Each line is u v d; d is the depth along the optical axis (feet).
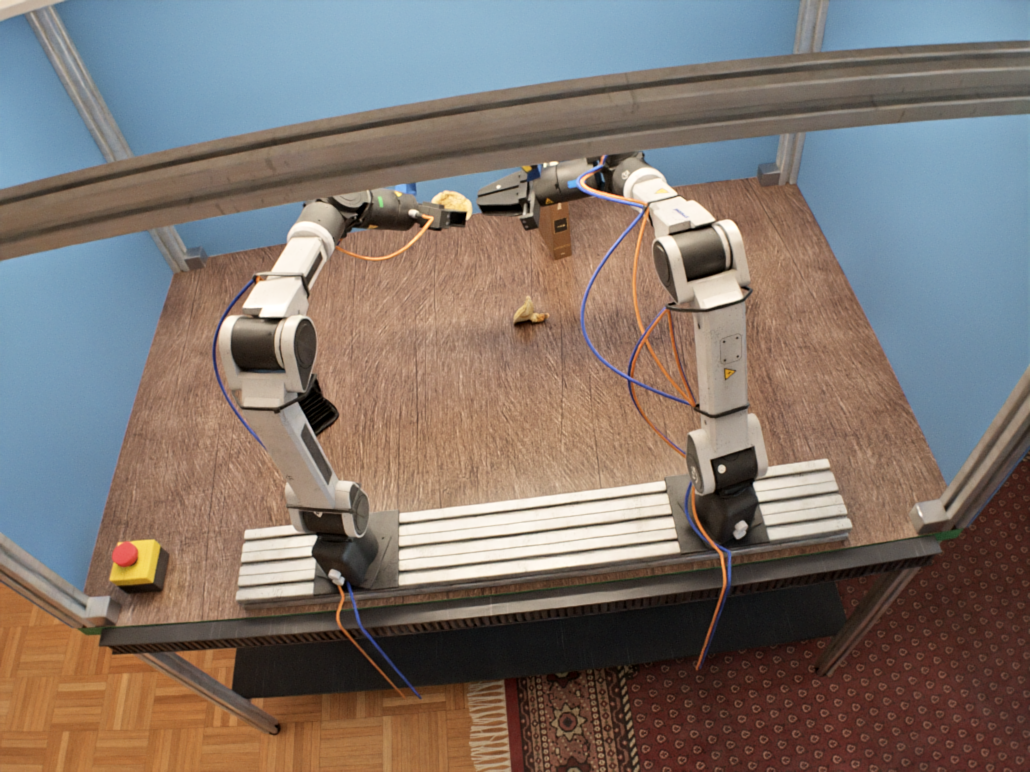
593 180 3.356
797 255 4.608
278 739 5.708
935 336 3.451
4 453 3.309
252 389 2.617
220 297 5.089
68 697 6.103
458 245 5.076
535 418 4.099
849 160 4.125
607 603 3.461
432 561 3.502
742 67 1.540
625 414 4.036
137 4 3.856
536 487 3.830
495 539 3.556
